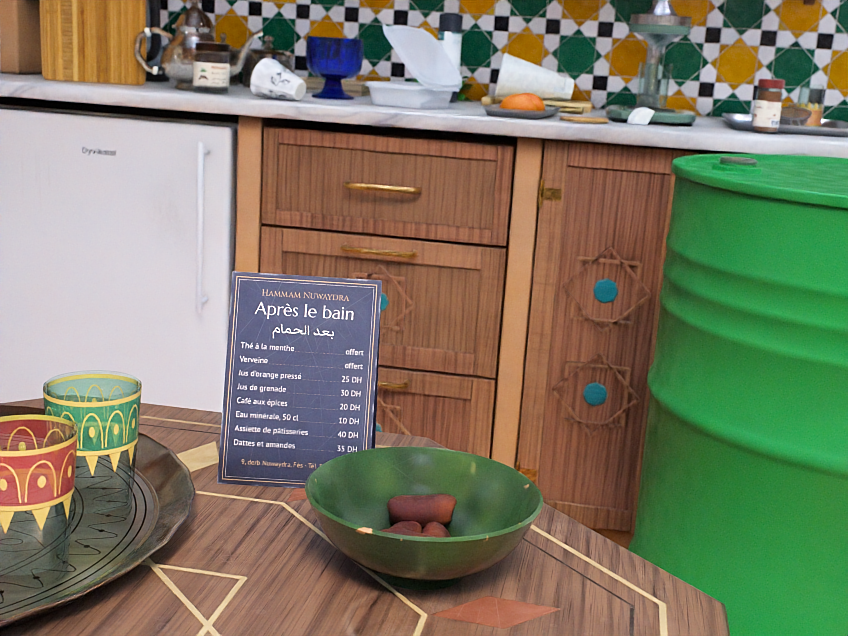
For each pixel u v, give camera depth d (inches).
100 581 23.40
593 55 101.84
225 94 89.09
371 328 30.83
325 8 105.44
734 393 53.57
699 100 101.01
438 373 88.22
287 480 30.58
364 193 85.99
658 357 60.45
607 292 84.02
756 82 99.77
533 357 86.14
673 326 57.97
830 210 49.06
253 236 88.25
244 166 87.10
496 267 85.10
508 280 85.19
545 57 102.73
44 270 92.32
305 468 30.60
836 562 51.62
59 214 90.94
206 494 29.81
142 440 31.72
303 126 96.95
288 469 30.60
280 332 30.81
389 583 25.53
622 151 81.43
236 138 88.28
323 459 30.62
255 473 30.59
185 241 89.42
